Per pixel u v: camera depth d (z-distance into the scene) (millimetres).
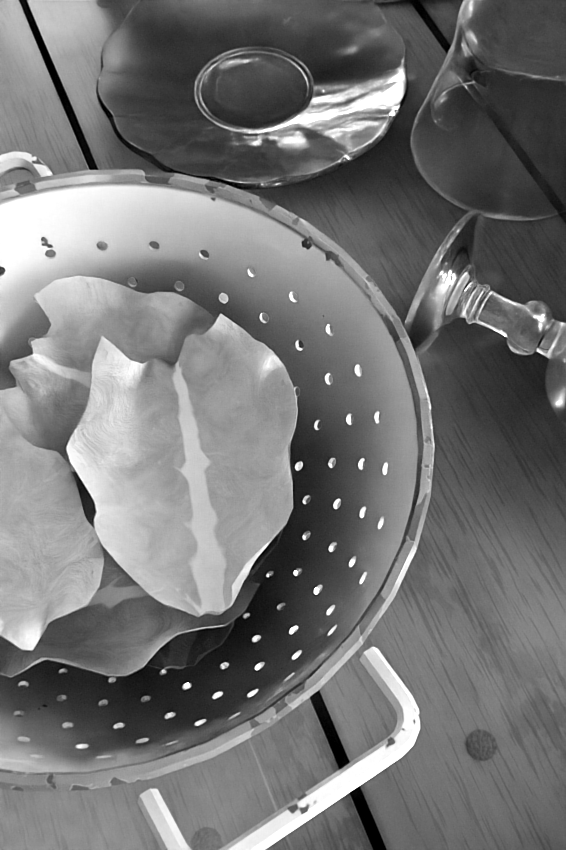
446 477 399
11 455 337
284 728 352
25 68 513
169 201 351
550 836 334
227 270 362
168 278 372
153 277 372
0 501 329
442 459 402
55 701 322
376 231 459
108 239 363
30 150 486
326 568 332
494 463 401
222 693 314
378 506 318
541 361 424
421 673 361
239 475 317
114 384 338
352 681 360
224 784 344
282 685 283
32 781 250
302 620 323
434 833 335
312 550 344
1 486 333
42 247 361
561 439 406
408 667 362
